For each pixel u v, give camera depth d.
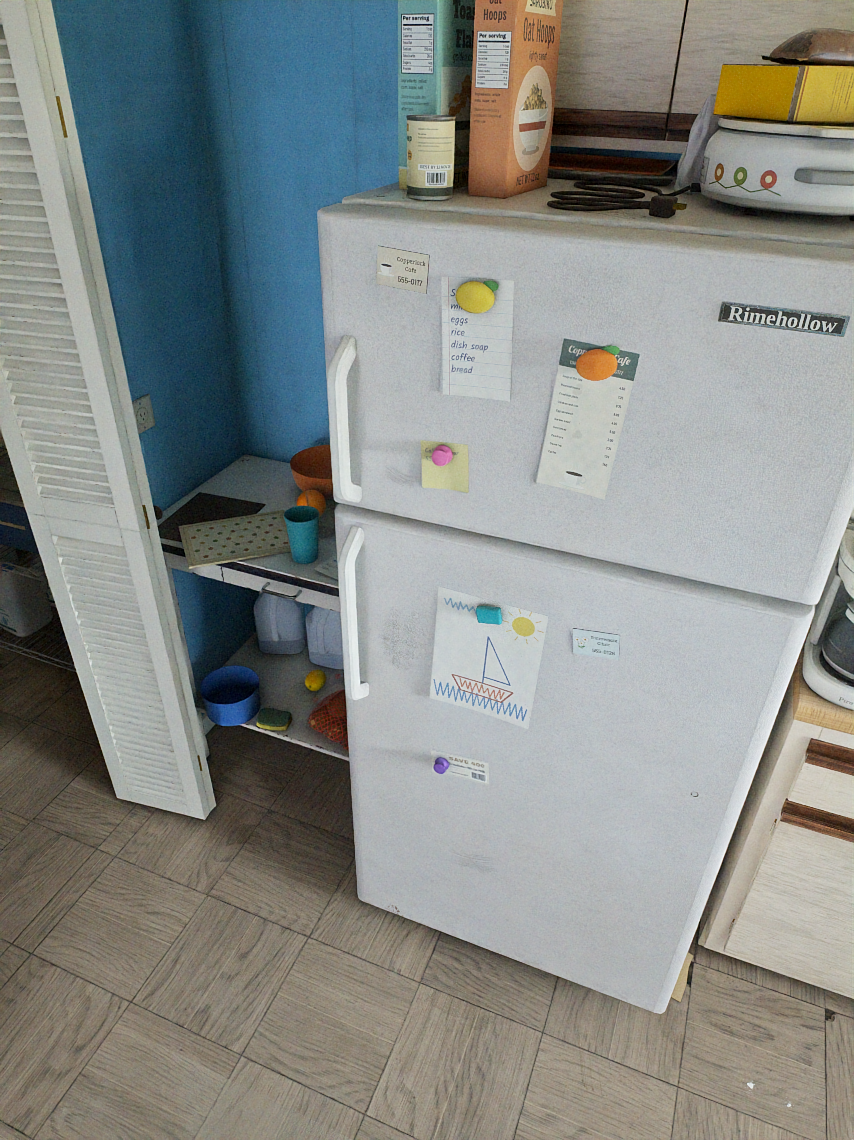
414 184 1.072
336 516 1.294
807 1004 1.813
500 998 1.816
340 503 1.311
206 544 1.875
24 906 1.986
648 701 1.244
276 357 2.138
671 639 1.167
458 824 1.595
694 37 1.169
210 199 1.957
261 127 1.819
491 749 1.441
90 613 1.860
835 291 0.851
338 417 1.113
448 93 1.089
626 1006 1.805
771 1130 1.593
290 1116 1.602
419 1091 1.646
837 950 1.635
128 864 2.098
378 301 1.062
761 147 0.962
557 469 1.089
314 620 2.337
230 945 1.912
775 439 0.958
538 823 1.499
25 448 1.627
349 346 1.094
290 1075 1.668
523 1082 1.665
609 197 1.136
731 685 1.169
